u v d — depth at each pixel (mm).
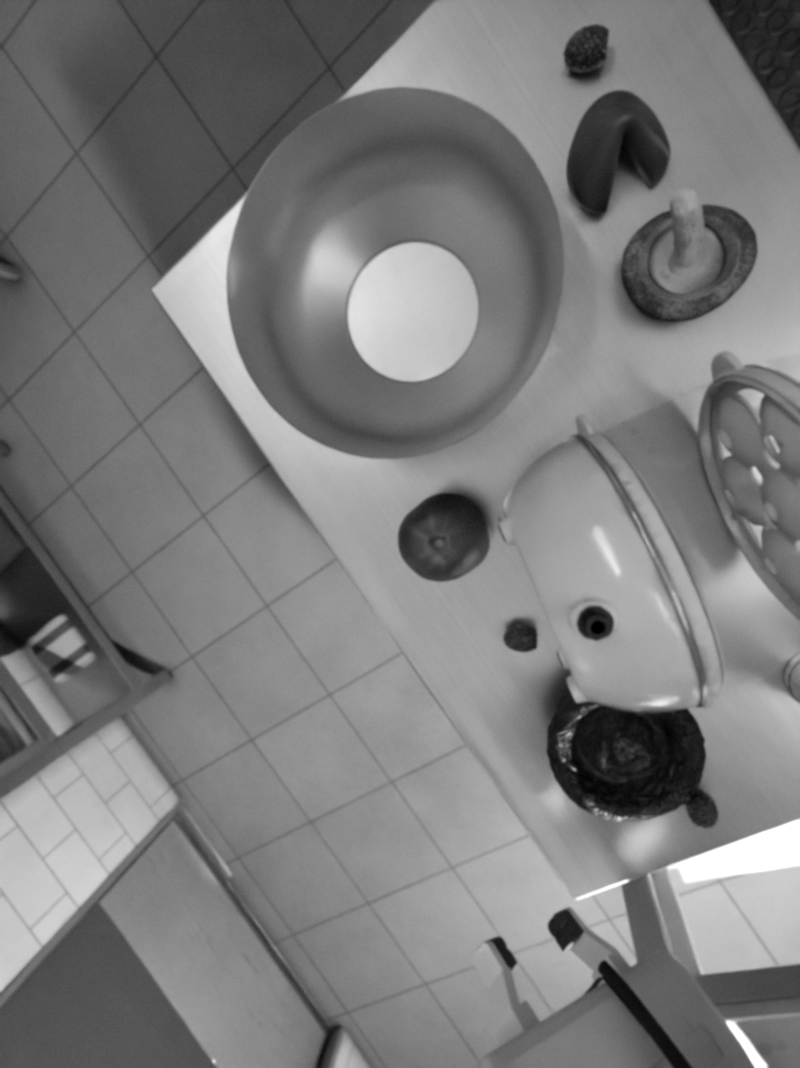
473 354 383
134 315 1418
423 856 1544
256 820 1654
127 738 1672
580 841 449
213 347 436
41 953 1218
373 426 388
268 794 1624
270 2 1199
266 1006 1612
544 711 433
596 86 344
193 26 1245
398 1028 1686
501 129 288
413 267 386
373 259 391
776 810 407
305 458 437
